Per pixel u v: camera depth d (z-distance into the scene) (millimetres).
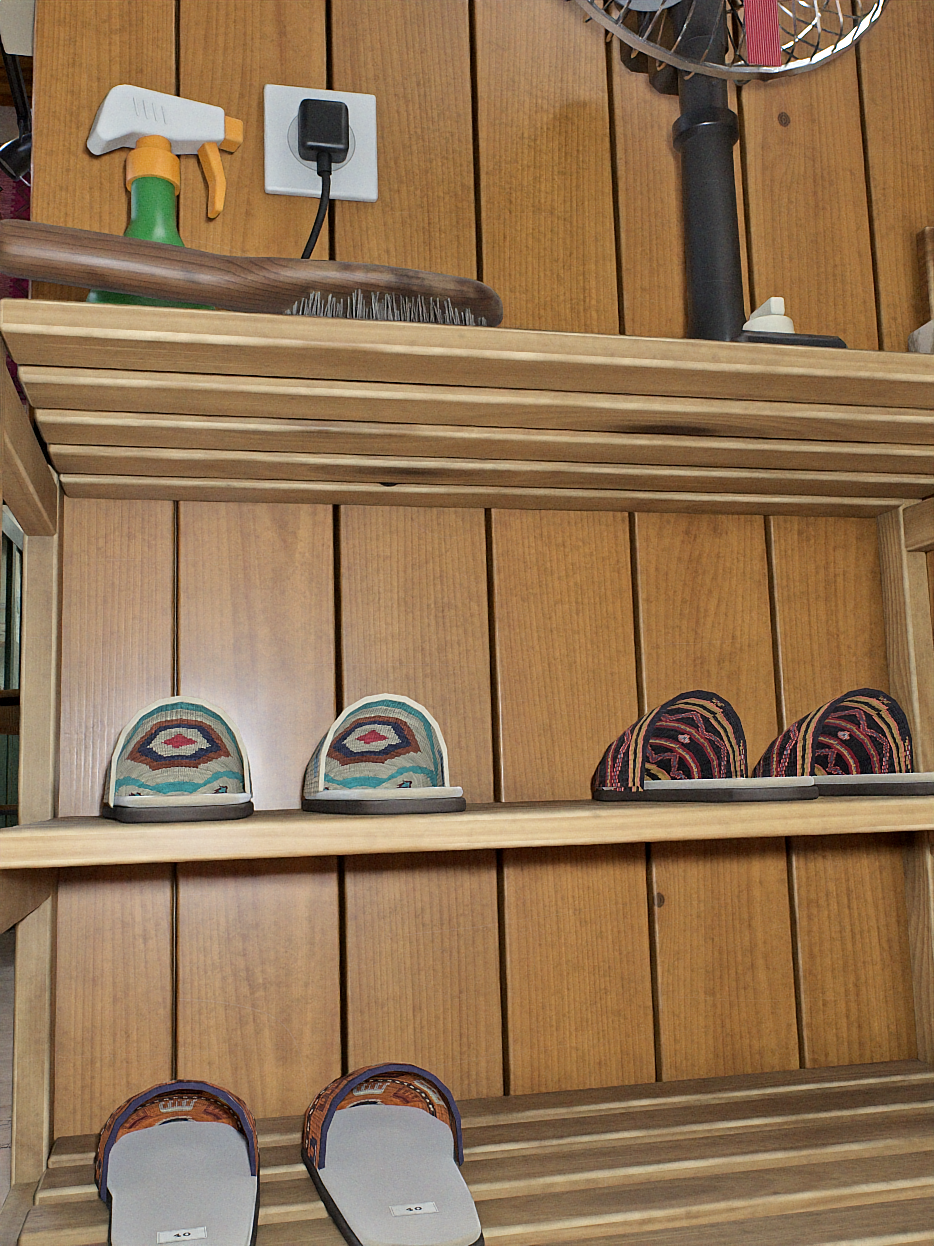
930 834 877
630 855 868
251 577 834
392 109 907
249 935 800
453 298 606
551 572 885
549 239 922
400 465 753
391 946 821
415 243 896
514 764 858
